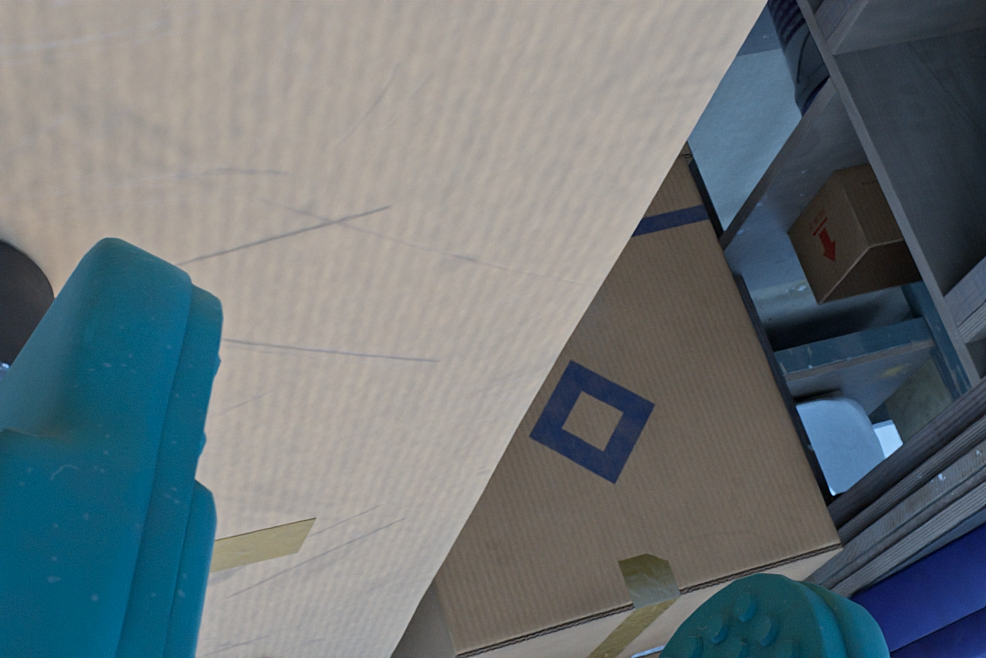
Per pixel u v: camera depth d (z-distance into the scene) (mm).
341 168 501
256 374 636
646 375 1563
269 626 1046
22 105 414
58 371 112
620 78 503
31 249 485
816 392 3842
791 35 1978
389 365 674
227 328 586
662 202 1648
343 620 1098
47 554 97
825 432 3909
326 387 674
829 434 3914
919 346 3782
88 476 102
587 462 1515
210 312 122
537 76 486
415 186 528
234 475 742
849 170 1772
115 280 117
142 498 104
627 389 1553
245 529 827
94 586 97
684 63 506
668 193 1653
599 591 1464
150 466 106
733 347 1591
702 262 1625
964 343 1462
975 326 1438
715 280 1619
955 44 1610
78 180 457
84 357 111
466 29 449
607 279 1601
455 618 1432
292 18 417
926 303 3819
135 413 109
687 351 1581
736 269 1964
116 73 414
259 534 841
